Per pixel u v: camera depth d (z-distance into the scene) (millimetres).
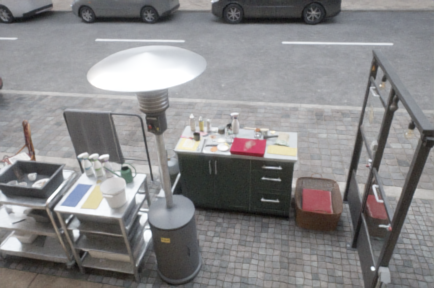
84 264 3268
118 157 4406
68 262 3275
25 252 3332
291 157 3353
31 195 2972
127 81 1961
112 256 3247
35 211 3218
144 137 4151
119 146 4365
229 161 3524
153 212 2943
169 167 4019
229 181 3671
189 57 2217
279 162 3401
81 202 2913
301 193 4138
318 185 4052
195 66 2147
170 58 2161
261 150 3400
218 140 3660
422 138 1912
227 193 3771
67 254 3207
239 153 3411
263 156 3365
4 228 3179
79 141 4376
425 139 1911
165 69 2035
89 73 2168
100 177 3196
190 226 2925
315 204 3765
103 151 4409
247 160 3464
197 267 3272
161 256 3033
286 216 3859
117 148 4373
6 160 4292
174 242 2891
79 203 2903
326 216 3526
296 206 3652
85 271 3350
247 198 3745
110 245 3128
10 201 2961
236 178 3629
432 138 1892
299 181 4051
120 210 2810
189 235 2948
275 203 3715
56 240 3413
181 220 2857
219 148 3524
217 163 3560
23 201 2954
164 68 2042
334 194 3972
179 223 2835
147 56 2159
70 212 2831
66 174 3263
